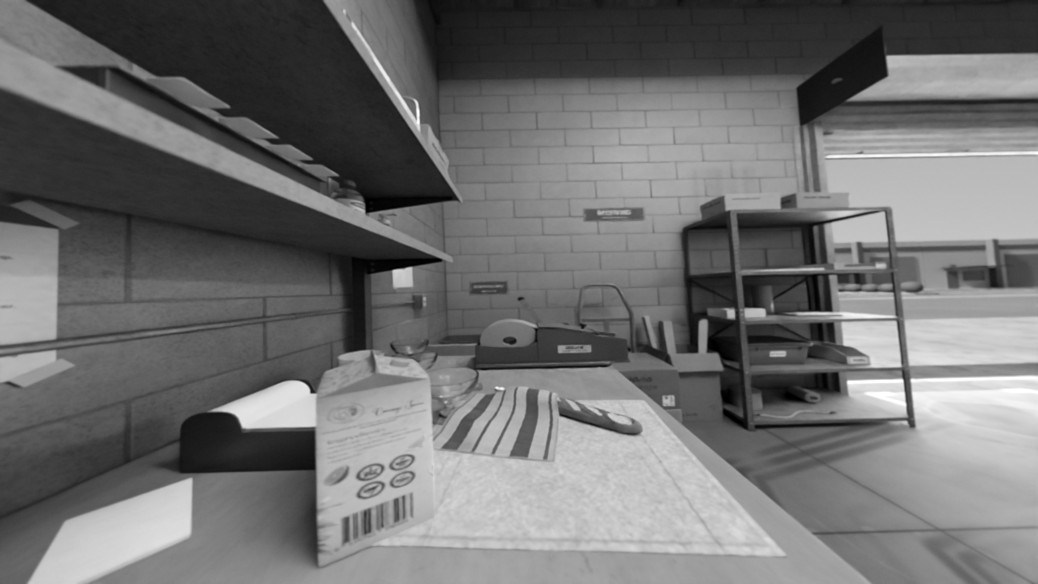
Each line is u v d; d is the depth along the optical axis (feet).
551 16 6.914
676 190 6.744
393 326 3.813
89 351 1.131
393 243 1.934
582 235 6.684
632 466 1.081
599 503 0.899
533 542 0.766
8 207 0.959
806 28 6.949
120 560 0.729
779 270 5.221
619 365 4.734
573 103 6.826
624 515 0.850
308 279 2.326
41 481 1.003
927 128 6.707
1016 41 6.972
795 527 0.800
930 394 6.410
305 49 1.114
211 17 0.978
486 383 2.089
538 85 6.835
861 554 2.681
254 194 0.934
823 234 6.498
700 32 6.928
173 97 0.683
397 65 4.399
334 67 1.206
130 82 0.625
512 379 2.169
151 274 1.335
